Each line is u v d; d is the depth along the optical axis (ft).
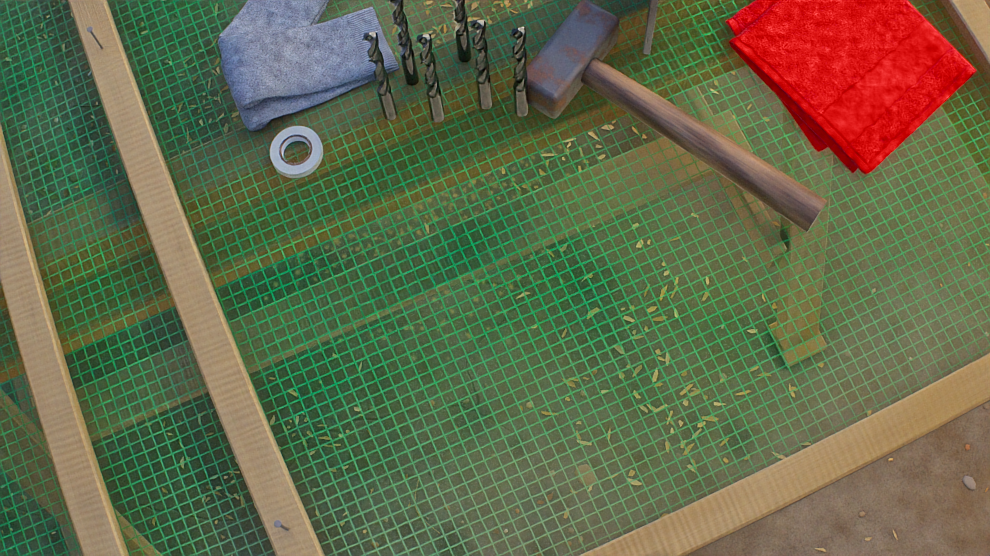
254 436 3.294
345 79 3.646
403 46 3.473
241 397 3.330
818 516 5.751
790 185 3.397
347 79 3.647
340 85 3.651
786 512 5.766
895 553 5.671
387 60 3.650
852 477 5.803
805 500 5.780
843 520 5.738
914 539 5.687
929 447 5.828
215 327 3.397
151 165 3.563
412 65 3.561
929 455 5.815
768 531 5.742
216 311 3.411
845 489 5.786
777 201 3.403
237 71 3.555
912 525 5.710
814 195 3.396
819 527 5.734
